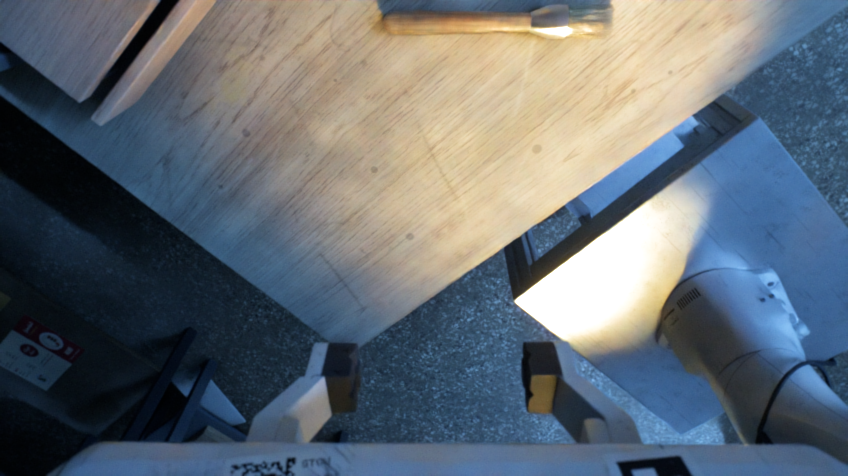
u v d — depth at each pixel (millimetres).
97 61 442
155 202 660
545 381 165
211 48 557
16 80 584
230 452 135
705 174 668
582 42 538
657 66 548
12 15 425
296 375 2110
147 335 2026
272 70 566
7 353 1792
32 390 1890
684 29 528
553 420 2191
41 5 420
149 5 418
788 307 763
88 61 443
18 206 1738
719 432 2189
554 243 1730
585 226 767
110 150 624
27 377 1853
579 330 815
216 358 2077
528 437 2255
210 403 2208
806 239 713
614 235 721
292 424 150
